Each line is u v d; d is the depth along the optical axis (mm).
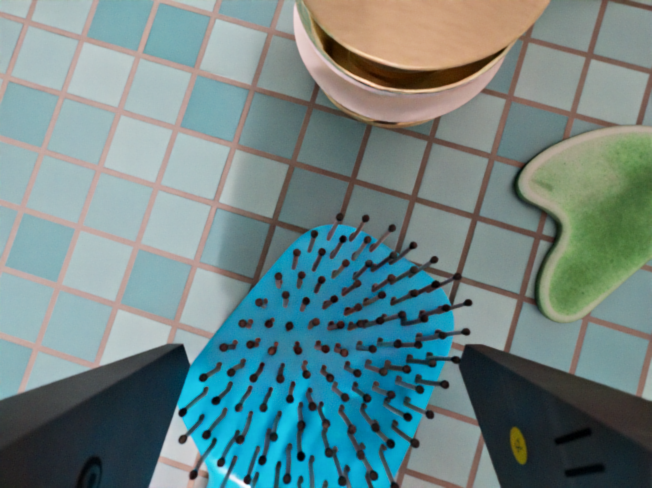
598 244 145
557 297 144
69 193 160
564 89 156
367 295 136
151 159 160
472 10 93
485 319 151
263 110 159
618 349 148
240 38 162
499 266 152
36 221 159
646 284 149
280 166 158
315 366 129
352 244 140
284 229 156
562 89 156
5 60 165
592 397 72
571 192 147
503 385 94
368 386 129
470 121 156
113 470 81
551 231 152
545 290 145
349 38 96
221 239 156
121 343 155
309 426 124
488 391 103
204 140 159
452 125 156
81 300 157
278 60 161
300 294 134
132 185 159
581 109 155
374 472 103
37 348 156
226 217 157
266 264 155
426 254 153
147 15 164
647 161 146
